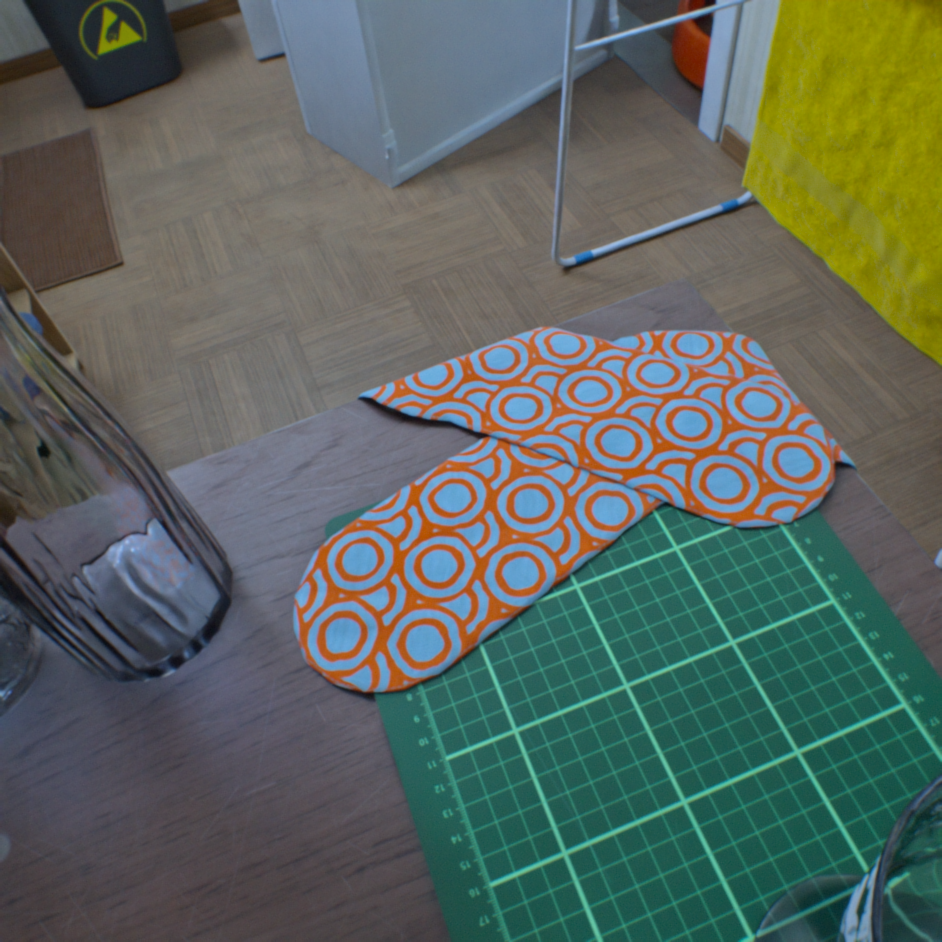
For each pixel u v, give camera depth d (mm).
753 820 301
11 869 315
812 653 335
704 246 1661
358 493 404
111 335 1660
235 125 2073
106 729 345
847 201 926
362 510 395
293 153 1976
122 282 1753
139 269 1774
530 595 359
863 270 945
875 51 802
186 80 2229
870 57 810
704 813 304
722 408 406
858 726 317
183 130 2082
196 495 412
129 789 330
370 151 1831
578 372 431
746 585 355
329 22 1629
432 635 351
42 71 2340
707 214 1697
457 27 1733
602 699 332
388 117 1753
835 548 361
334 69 1729
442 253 1716
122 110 2168
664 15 2215
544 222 1746
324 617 363
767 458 387
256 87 2172
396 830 313
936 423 1364
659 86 2004
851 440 1359
